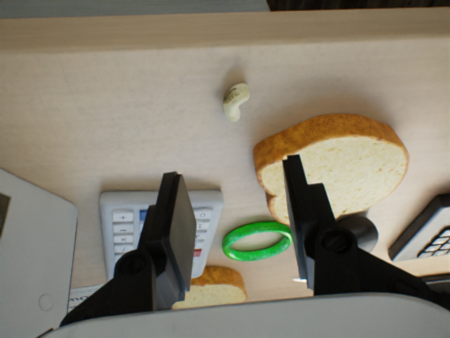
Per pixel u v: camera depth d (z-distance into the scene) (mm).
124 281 111
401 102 259
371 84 240
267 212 354
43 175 264
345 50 216
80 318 107
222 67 212
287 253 440
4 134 228
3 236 231
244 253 411
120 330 81
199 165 281
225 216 349
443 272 594
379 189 307
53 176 266
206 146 265
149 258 117
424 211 394
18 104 212
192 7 267
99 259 380
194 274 398
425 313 73
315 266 103
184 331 78
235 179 303
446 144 308
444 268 578
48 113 220
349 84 238
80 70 200
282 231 368
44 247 253
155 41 197
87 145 246
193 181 297
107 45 193
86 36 196
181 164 277
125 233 316
